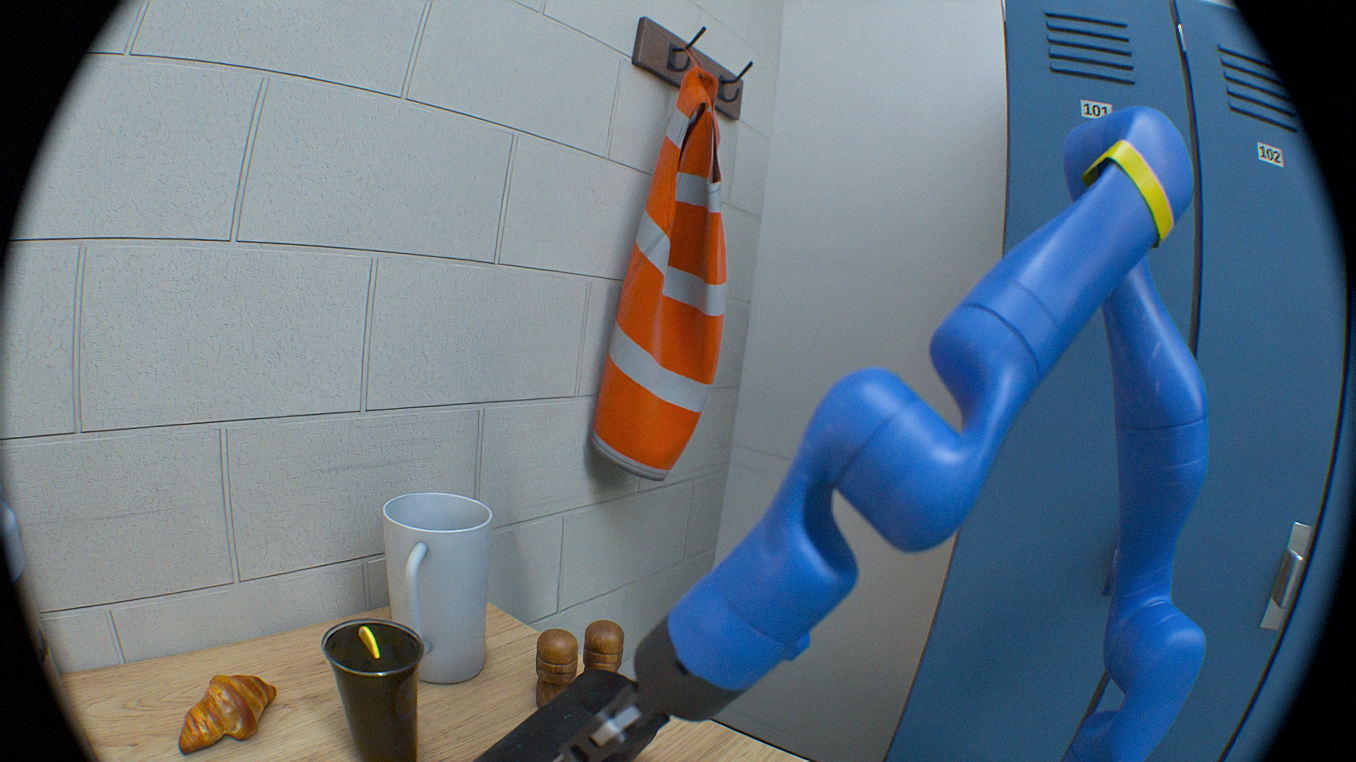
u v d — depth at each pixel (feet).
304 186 2.000
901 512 1.000
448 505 2.408
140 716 1.277
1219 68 1.677
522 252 3.017
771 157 4.769
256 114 1.729
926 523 0.983
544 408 3.358
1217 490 1.950
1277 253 1.668
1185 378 1.150
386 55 2.112
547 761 1.431
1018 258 1.087
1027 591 2.521
